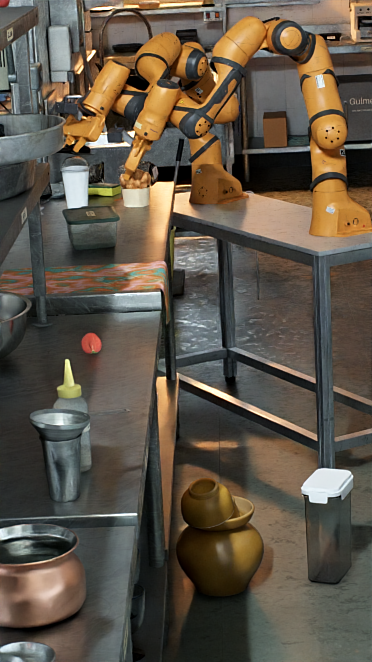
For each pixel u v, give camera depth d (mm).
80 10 7111
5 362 3520
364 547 4616
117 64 5050
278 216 5484
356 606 4237
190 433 5679
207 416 5856
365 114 10521
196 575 4302
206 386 5743
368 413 5456
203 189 5764
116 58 10398
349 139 10565
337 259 4958
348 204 5127
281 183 10518
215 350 6195
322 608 4236
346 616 4182
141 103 5092
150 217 4843
